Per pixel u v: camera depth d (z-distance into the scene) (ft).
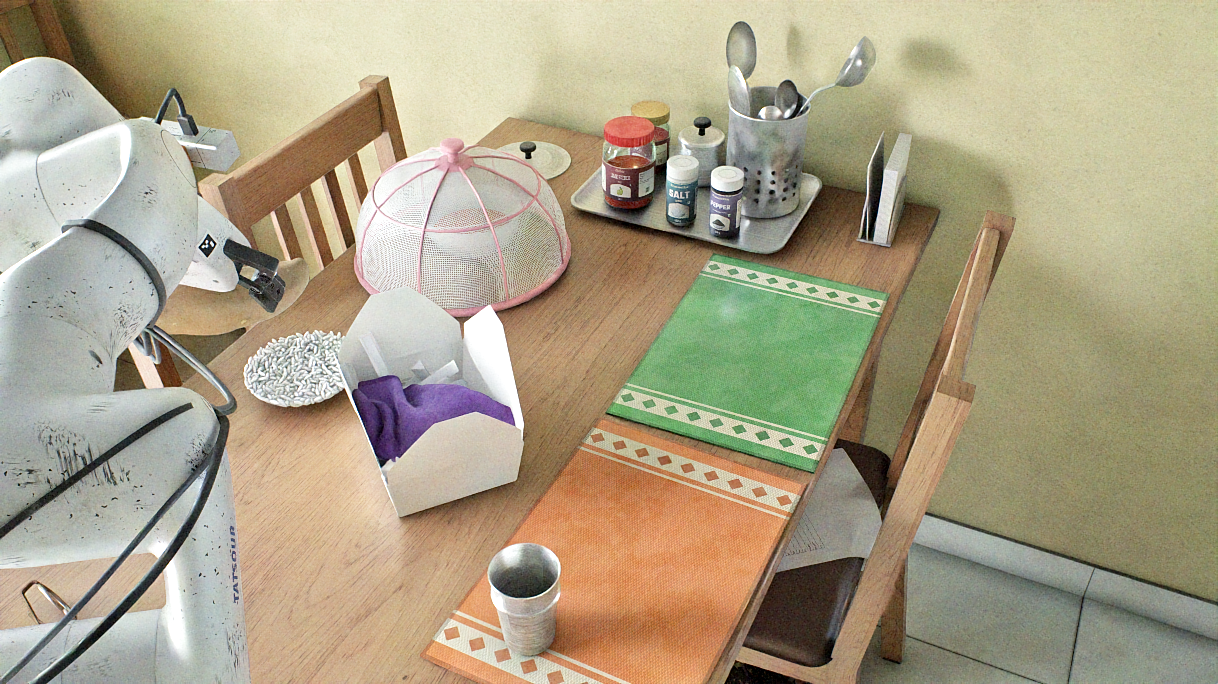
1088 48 5.128
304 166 5.551
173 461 1.779
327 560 3.960
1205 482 6.127
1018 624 6.765
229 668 1.785
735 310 5.127
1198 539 6.353
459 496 4.179
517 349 4.923
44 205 2.340
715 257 5.482
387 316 4.471
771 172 5.887
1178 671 6.486
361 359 4.487
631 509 4.133
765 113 5.415
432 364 4.627
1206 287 5.513
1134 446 6.196
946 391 3.852
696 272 5.393
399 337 4.515
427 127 7.168
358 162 5.958
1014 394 6.350
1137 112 5.191
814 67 5.771
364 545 4.015
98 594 3.848
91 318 2.056
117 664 1.735
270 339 4.998
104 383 1.997
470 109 6.930
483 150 5.372
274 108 7.685
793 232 5.675
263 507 4.170
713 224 5.588
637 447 4.400
